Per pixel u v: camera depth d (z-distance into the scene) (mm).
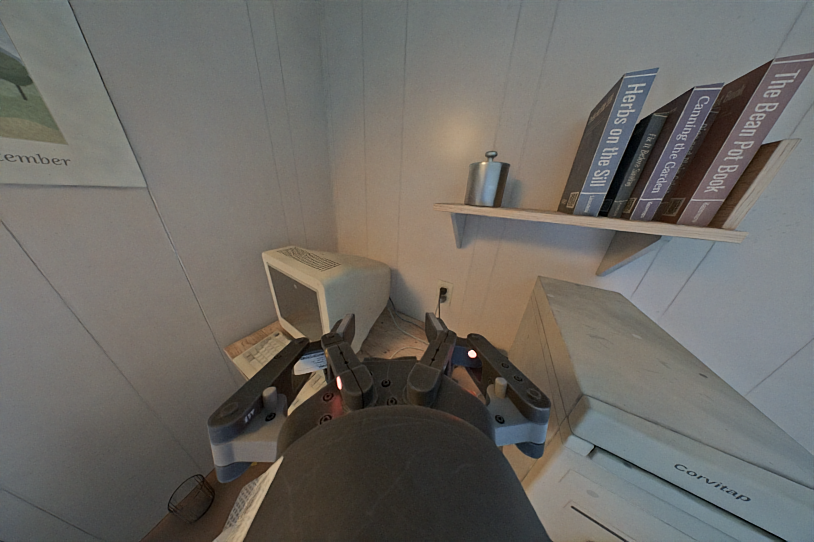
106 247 413
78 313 401
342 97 736
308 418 65
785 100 215
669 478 161
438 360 90
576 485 211
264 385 78
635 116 277
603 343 269
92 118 364
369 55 628
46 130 329
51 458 408
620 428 170
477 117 522
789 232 320
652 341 277
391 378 85
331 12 652
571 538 240
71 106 343
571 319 323
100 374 443
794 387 365
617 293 427
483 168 430
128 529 544
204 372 629
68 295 386
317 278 429
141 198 440
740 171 246
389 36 577
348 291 488
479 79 493
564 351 260
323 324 478
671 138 274
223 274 617
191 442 638
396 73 600
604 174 314
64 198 360
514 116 478
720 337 400
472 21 463
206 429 671
